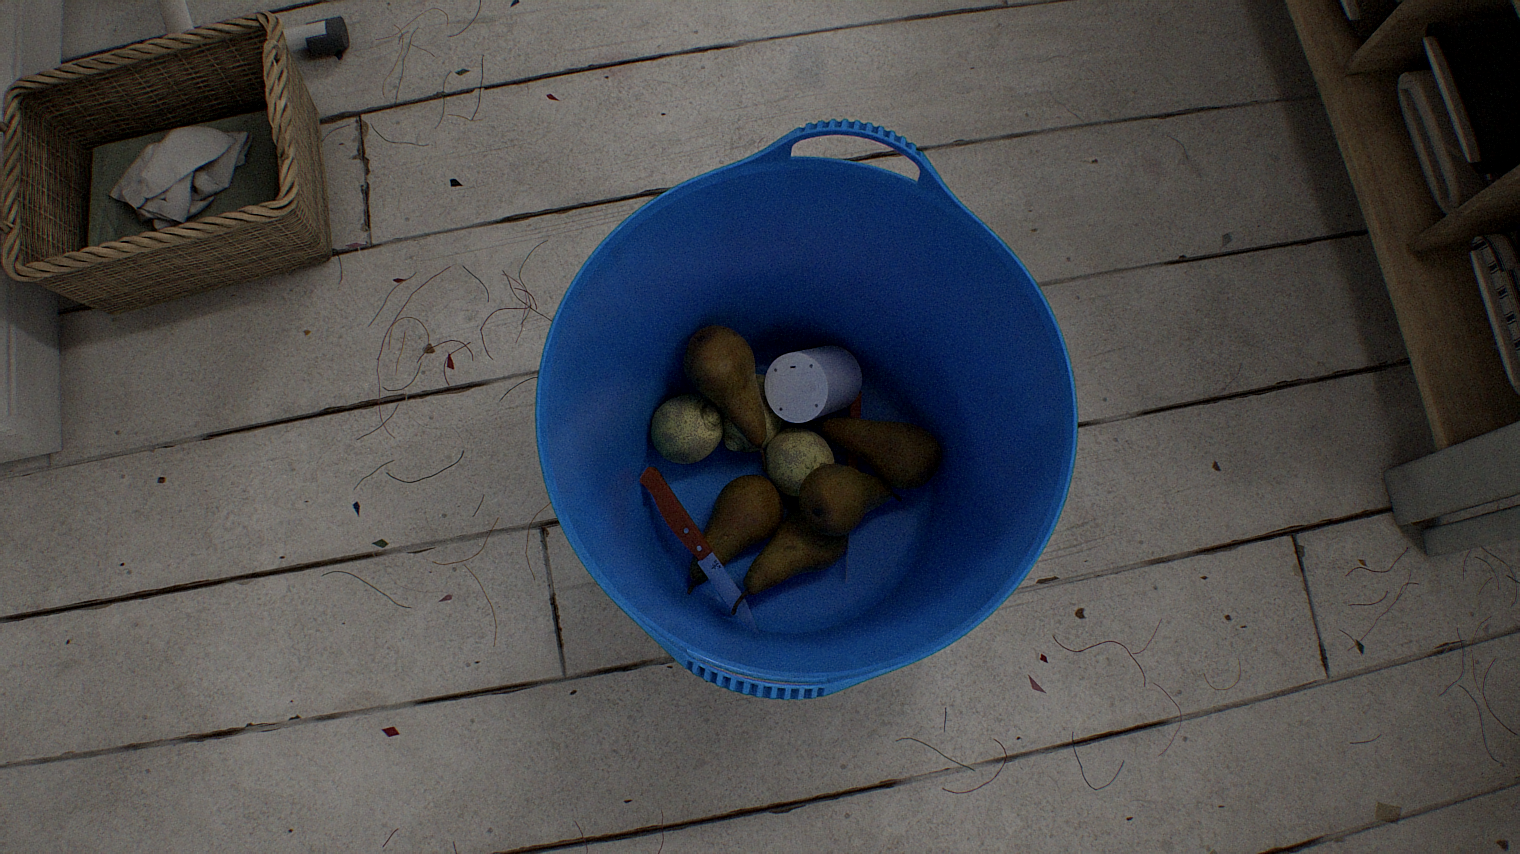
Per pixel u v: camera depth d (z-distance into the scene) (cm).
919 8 143.6
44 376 127.8
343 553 127.0
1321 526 129.3
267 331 132.9
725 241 106.4
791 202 102.2
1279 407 132.1
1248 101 141.4
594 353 102.1
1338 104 127.2
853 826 121.0
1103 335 133.8
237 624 125.0
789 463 121.5
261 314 133.4
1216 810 121.5
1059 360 92.7
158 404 130.7
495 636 125.0
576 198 137.0
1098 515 129.0
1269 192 138.5
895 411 130.8
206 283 131.6
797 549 120.2
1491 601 126.9
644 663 125.1
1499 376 119.8
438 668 124.3
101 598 125.3
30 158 120.8
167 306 133.6
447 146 138.5
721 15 143.0
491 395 131.4
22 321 124.6
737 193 99.3
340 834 119.9
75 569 126.1
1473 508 129.5
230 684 123.4
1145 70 142.1
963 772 122.4
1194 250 136.5
